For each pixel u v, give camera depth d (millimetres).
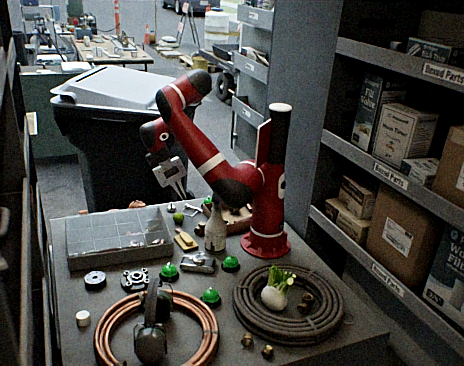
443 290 1328
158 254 1717
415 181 1354
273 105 1565
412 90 1718
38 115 3976
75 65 4125
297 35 1753
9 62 1212
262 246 1776
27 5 8244
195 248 1788
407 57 1241
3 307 517
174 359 1290
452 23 1497
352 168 1832
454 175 1204
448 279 1304
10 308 790
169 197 2933
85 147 2742
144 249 1681
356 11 1502
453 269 1283
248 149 3217
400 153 1445
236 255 1773
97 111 2559
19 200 1138
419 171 1334
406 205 1397
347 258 1881
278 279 1444
